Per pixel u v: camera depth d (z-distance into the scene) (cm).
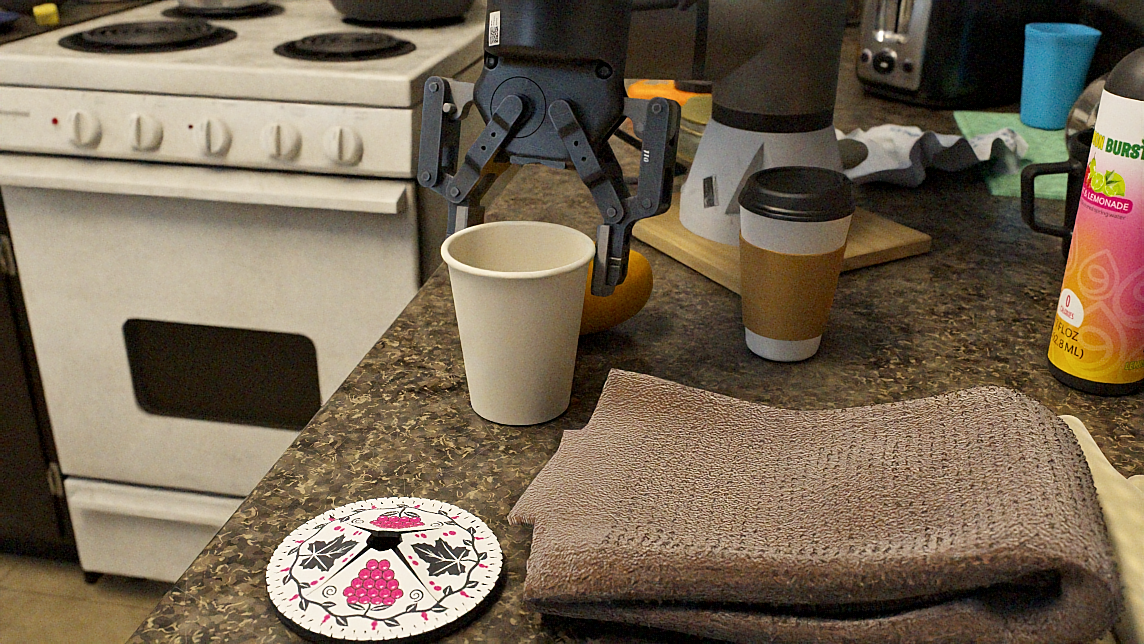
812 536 43.6
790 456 49.7
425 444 57.0
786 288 63.0
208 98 143.8
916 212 91.8
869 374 64.8
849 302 74.5
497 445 57.0
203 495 171.1
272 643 43.2
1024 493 40.6
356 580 45.0
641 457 49.9
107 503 170.9
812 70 76.5
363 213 145.3
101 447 170.0
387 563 45.5
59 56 146.0
